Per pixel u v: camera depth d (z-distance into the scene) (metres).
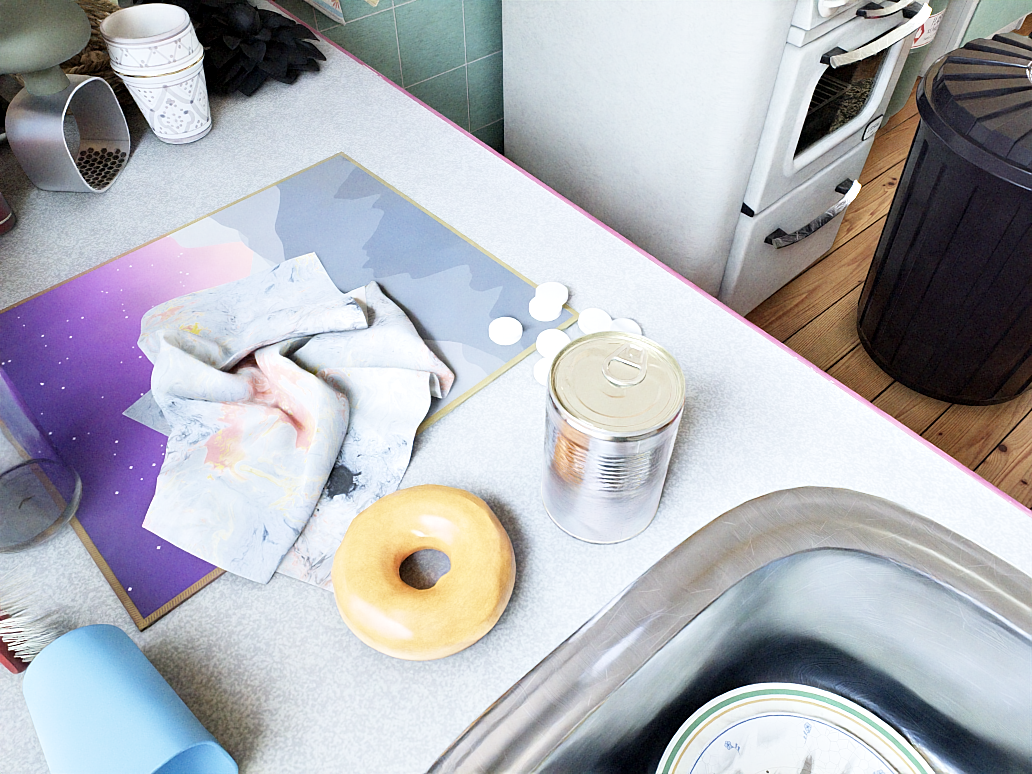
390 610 0.392
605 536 0.450
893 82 1.485
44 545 0.457
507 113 1.602
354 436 0.505
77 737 0.332
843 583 0.474
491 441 0.508
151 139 0.754
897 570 0.451
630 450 0.385
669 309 0.593
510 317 0.583
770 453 0.502
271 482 0.471
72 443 0.504
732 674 0.535
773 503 0.474
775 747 0.500
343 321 0.535
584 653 0.413
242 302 0.592
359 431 0.506
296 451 0.488
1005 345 1.411
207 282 0.609
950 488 0.484
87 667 0.356
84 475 0.487
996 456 1.493
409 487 0.450
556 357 0.409
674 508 0.474
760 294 1.648
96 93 0.698
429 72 1.468
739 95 1.175
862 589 0.472
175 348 0.491
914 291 1.459
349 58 0.866
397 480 0.486
